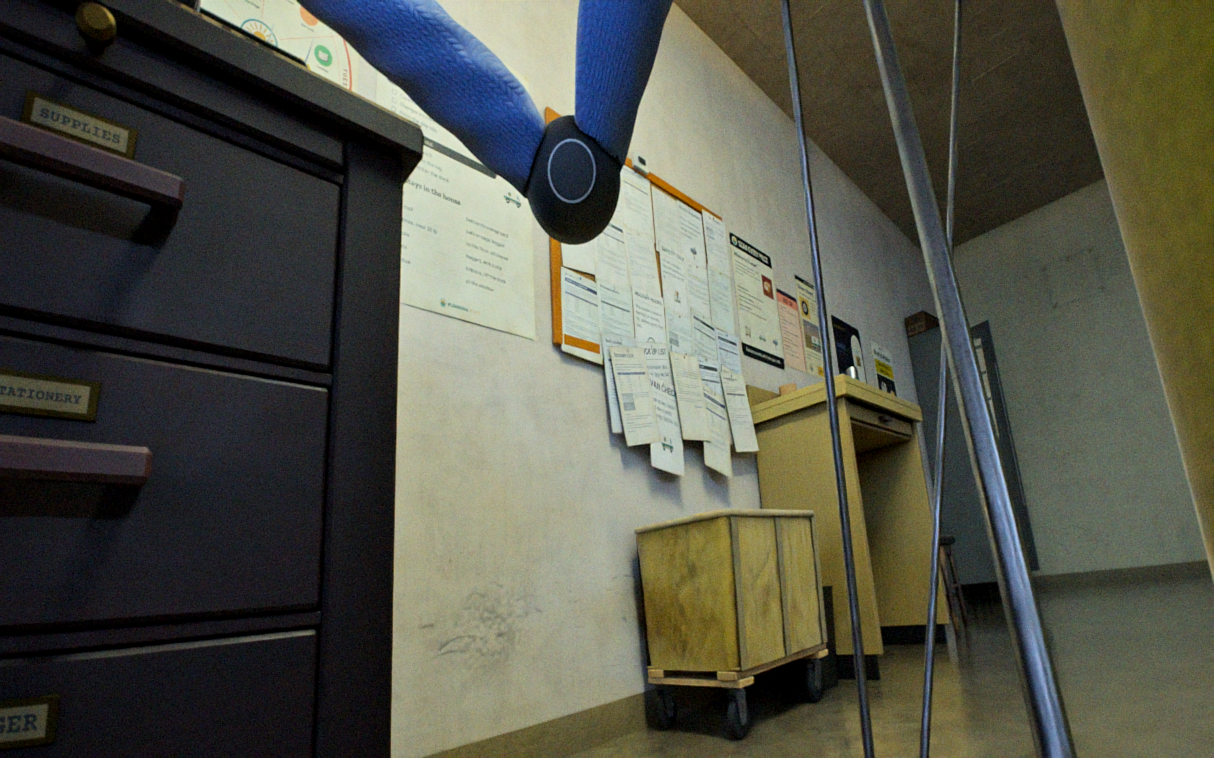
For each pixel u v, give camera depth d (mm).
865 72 4025
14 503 322
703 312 2907
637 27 626
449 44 621
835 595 2601
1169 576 4873
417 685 1548
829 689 2368
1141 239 350
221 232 429
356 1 610
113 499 354
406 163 563
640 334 2506
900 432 3245
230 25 860
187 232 413
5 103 352
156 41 418
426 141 1924
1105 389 5350
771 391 3298
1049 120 4674
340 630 433
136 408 371
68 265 361
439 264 1867
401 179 551
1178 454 4920
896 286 5523
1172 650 2222
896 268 5647
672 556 2028
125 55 403
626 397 2323
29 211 352
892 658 2888
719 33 3623
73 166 342
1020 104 4468
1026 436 5787
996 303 6122
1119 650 2363
